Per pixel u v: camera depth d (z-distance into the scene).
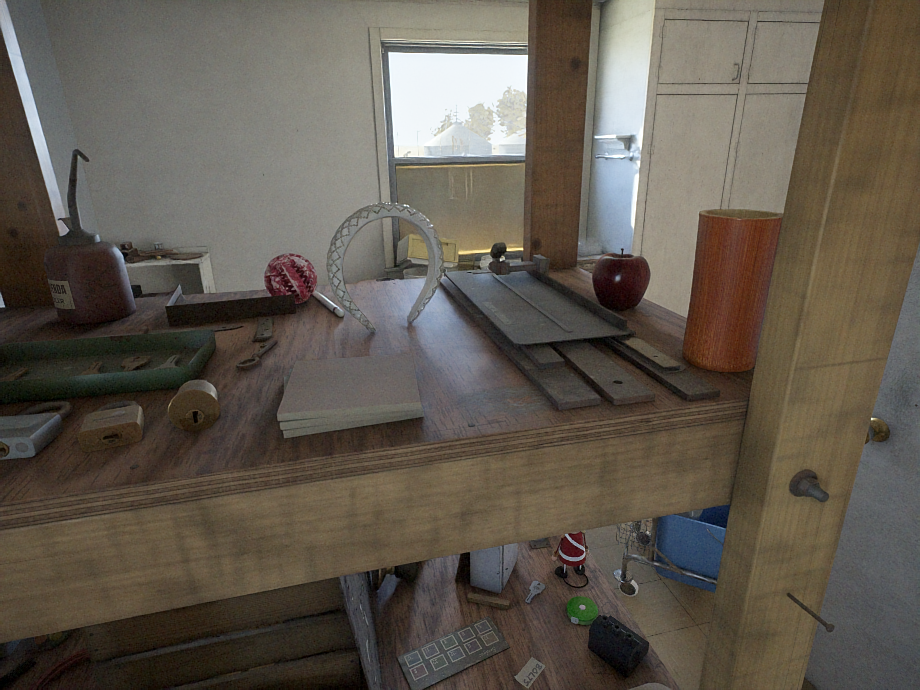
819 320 0.404
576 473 0.446
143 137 3.020
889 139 0.367
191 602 0.400
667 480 0.472
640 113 3.053
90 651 0.665
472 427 0.423
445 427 0.424
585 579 0.968
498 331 0.618
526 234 0.940
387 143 3.327
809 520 0.475
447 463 0.414
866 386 0.438
